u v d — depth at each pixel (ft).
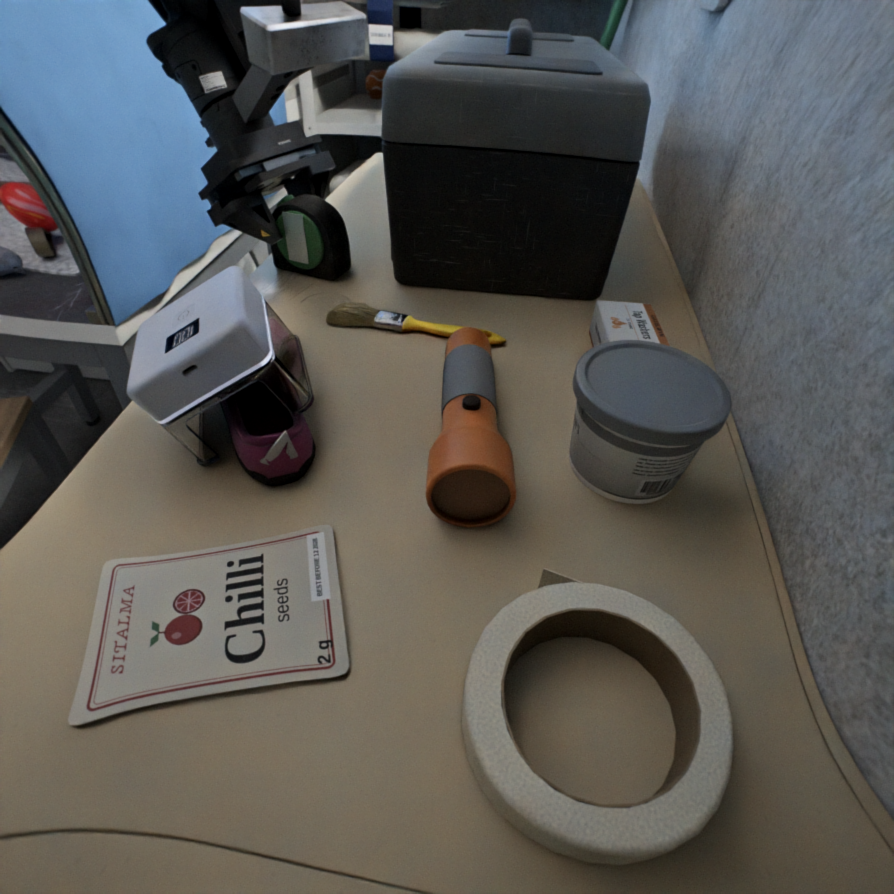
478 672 0.674
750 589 0.865
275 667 0.738
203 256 2.610
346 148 5.310
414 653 0.775
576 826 0.546
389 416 1.161
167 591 0.814
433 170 1.342
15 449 2.363
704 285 1.503
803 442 0.890
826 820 0.635
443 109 1.235
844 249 0.833
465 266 1.528
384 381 1.254
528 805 0.562
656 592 0.860
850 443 0.755
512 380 1.272
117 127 1.834
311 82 3.861
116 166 1.850
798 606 0.830
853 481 0.737
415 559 0.893
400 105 1.239
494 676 0.671
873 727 0.662
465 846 0.596
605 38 3.001
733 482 1.046
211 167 1.425
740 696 0.732
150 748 0.658
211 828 0.599
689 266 1.661
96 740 0.663
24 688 0.710
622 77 1.185
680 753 0.653
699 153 1.640
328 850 0.588
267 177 1.399
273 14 1.048
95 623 0.772
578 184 1.322
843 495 0.756
